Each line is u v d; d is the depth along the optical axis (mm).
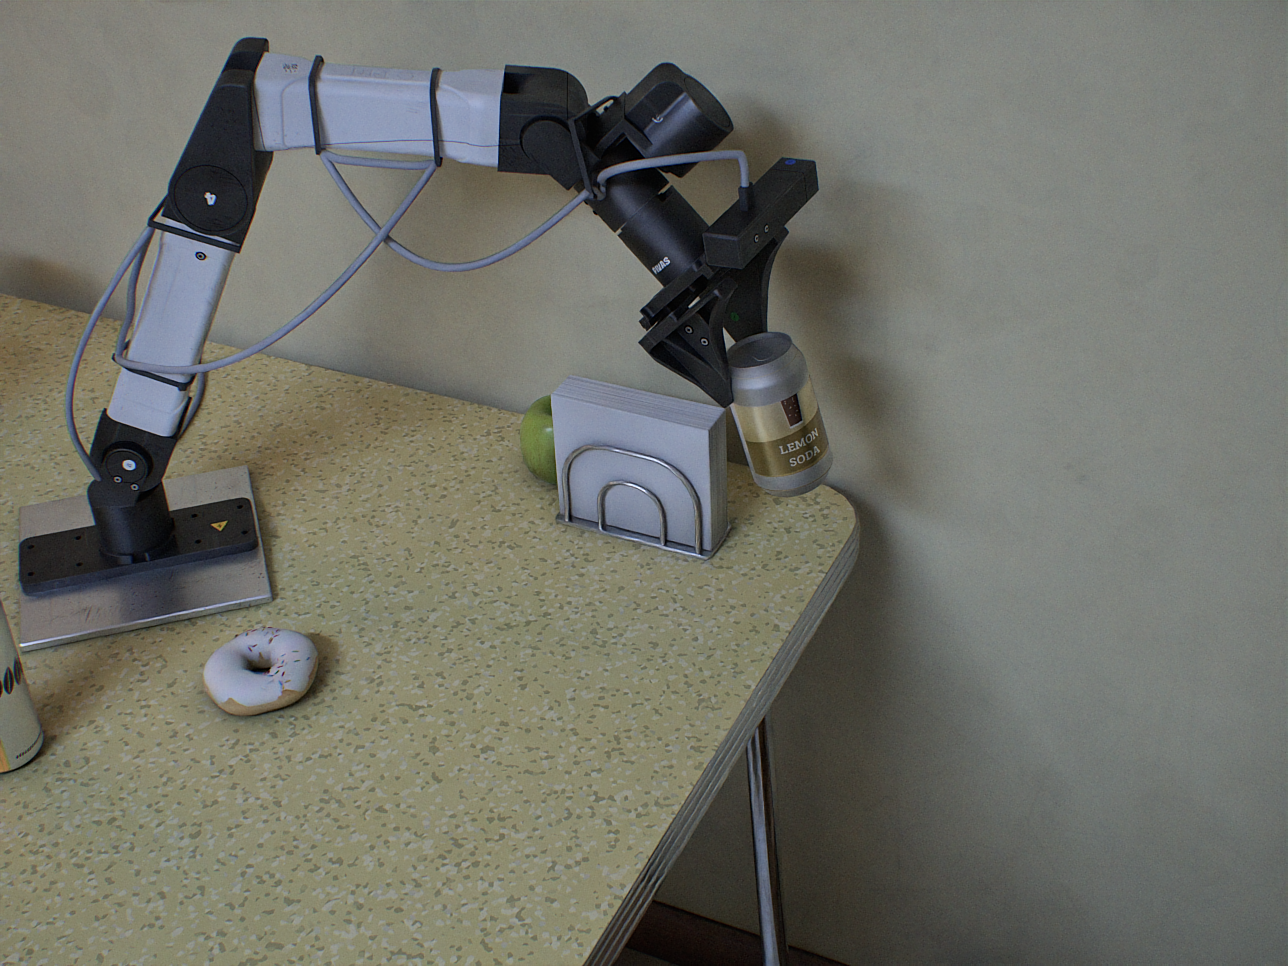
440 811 1313
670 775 1335
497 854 1277
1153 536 1537
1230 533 1502
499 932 1218
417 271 1737
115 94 1784
